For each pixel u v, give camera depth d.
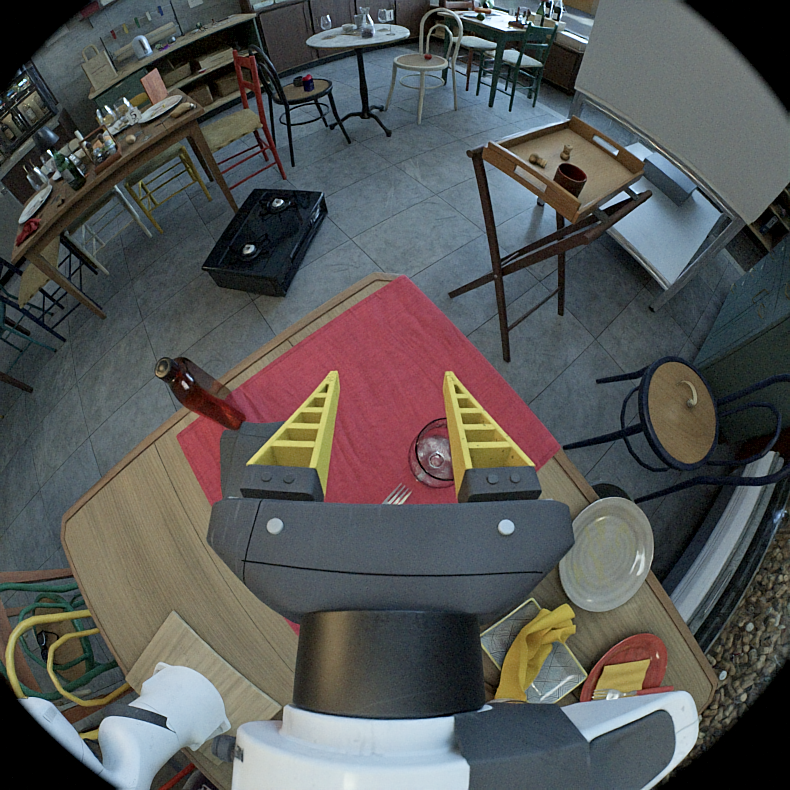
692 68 0.516
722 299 1.523
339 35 1.384
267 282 1.436
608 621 0.436
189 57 1.987
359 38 1.326
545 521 0.105
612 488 0.992
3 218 1.483
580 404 1.344
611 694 0.366
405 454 0.558
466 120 2.100
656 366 0.902
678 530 1.118
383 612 0.075
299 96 1.549
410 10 2.421
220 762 0.338
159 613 0.463
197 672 0.416
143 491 0.545
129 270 1.726
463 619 0.079
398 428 0.573
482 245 1.639
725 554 0.705
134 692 0.915
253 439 0.560
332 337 0.634
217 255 1.450
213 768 0.336
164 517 0.528
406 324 0.637
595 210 0.693
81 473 1.301
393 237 1.669
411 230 1.683
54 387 1.477
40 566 1.109
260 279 1.424
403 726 0.050
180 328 1.546
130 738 0.198
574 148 0.779
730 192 0.729
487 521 0.106
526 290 1.540
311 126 2.129
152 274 1.692
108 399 1.434
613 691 0.368
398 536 0.103
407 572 0.093
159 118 1.110
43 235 0.968
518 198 1.766
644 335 1.446
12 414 1.431
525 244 1.640
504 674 0.401
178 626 0.448
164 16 1.431
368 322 0.641
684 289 1.544
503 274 1.094
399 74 2.479
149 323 1.571
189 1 1.435
